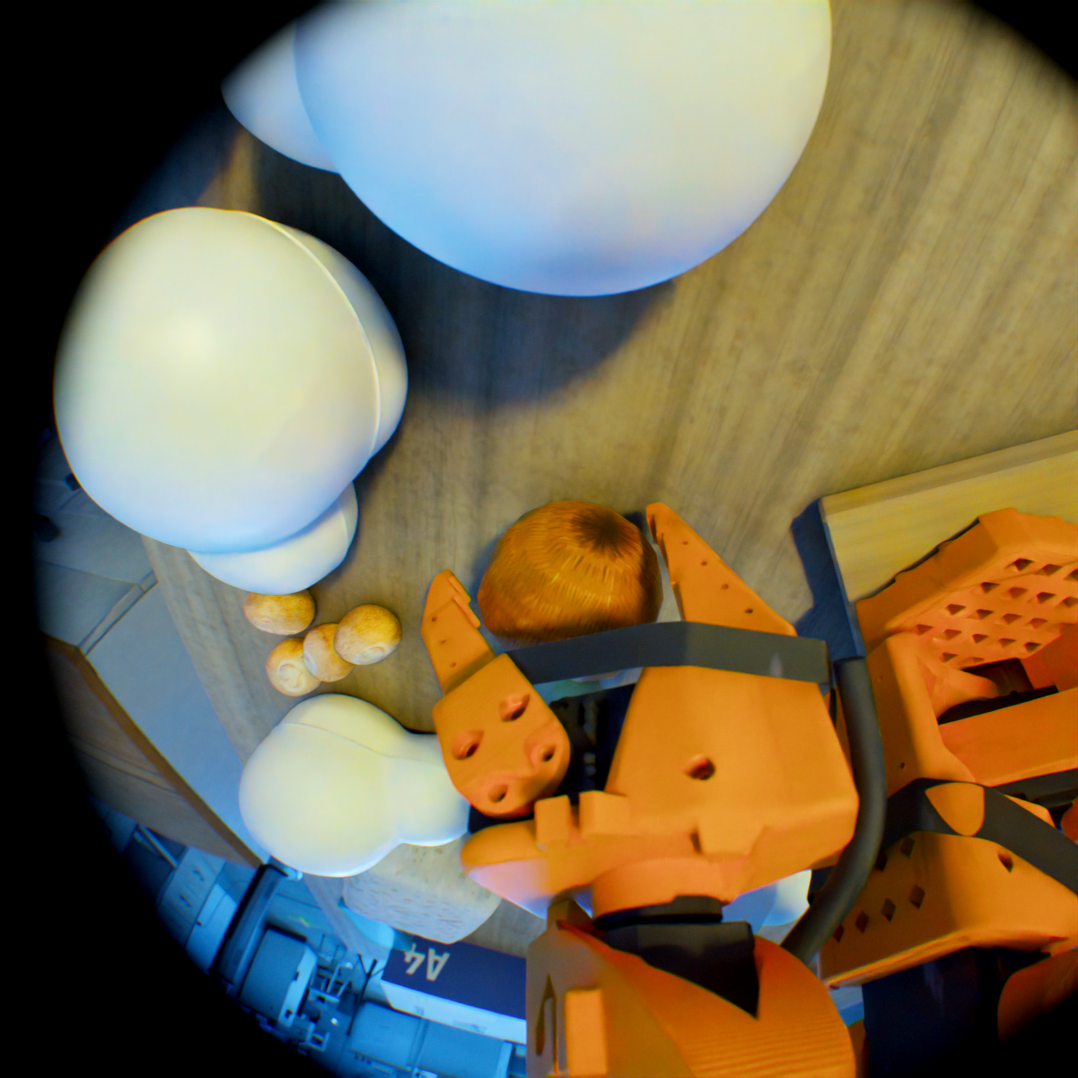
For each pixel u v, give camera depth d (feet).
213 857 8.987
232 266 0.318
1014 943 0.279
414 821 0.780
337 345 0.385
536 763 0.294
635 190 0.220
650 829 0.249
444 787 0.799
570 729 0.330
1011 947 0.284
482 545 0.649
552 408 0.533
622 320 0.475
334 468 0.417
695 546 0.448
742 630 0.321
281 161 0.418
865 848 0.286
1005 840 0.302
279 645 0.763
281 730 0.796
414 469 0.596
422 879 0.979
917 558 0.531
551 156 0.204
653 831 0.249
